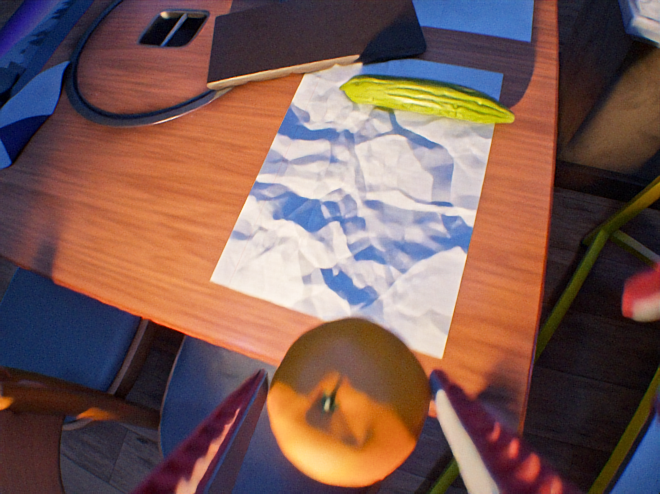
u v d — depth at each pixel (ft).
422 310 1.066
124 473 3.283
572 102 3.149
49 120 1.689
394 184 1.233
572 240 3.408
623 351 2.966
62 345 2.237
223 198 1.329
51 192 1.499
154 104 1.584
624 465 0.937
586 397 2.896
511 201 1.144
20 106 1.726
